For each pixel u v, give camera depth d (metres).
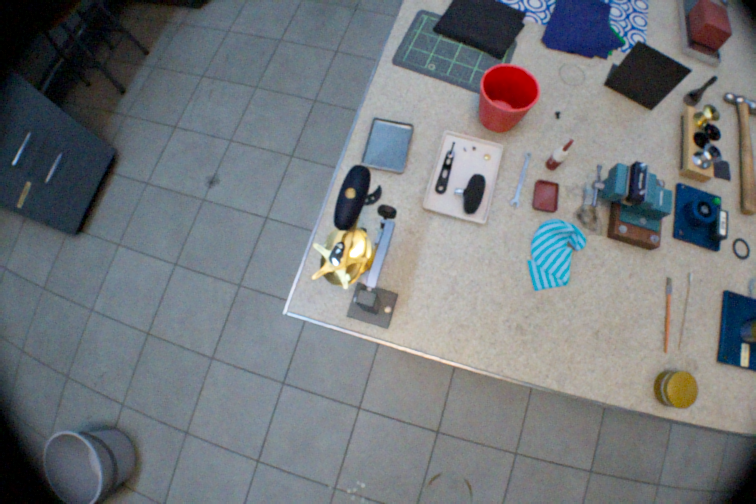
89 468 1.250
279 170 1.597
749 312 0.629
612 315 0.644
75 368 1.378
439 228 0.688
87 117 1.689
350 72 1.728
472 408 1.344
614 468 1.277
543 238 0.680
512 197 0.704
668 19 0.830
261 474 1.285
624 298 0.652
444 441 1.315
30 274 1.481
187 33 1.812
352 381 1.372
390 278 0.664
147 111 1.688
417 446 1.311
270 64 1.746
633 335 0.634
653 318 0.642
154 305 1.447
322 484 1.278
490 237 0.683
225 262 1.492
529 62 0.786
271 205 1.557
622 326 0.639
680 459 1.275
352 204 0.442
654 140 0.736
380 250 0.537
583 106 0.757
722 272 0.662
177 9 1.862
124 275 1.480
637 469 1.272
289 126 1.653
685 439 1.294
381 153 0.726
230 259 1.496
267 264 1.490
